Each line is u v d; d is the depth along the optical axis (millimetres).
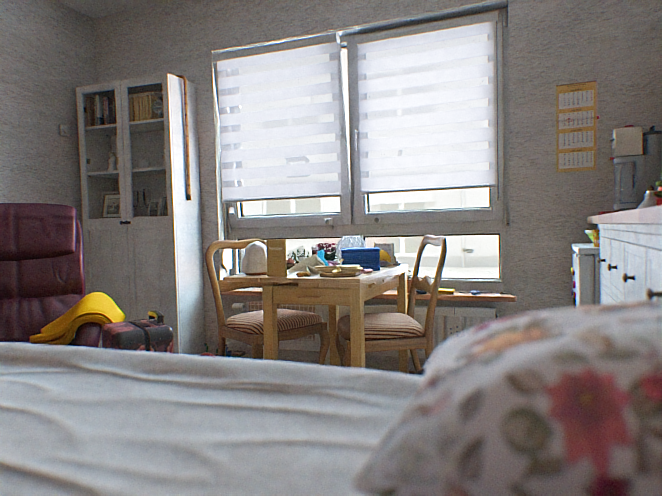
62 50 3889
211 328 3892
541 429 441
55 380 1026
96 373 1051
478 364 546
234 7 3699
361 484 469
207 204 3856
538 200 3025
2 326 2666
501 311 3127
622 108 2854
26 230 2772
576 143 2938
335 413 788
